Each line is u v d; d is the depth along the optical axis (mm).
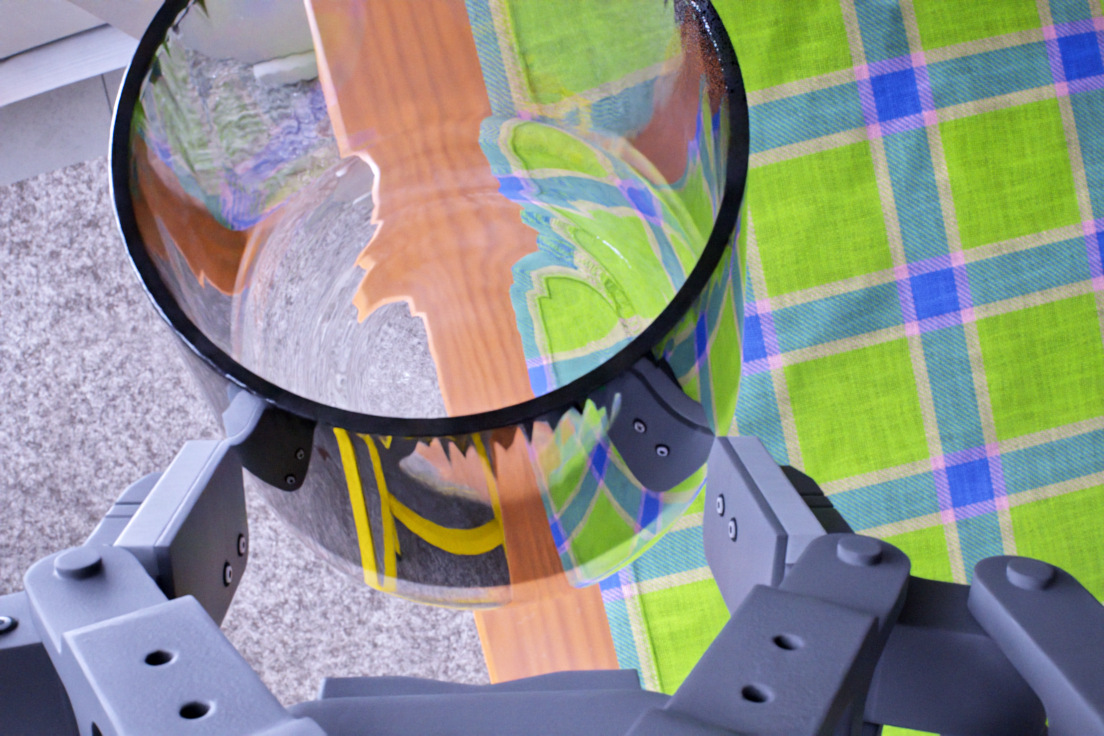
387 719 90
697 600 295
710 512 160
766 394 287
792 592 110
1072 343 285
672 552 293
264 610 1061
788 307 283
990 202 279
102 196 1000
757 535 133
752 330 284
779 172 278
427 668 1071
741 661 89
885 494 291
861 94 275
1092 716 90
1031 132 277
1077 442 289
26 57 975
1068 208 280
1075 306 283
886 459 290
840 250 281
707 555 163
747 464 146
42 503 1044
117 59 979
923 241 281
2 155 994
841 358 285
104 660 87
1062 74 274
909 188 279
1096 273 282
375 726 89
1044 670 99
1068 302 283
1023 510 292
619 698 93
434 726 89
